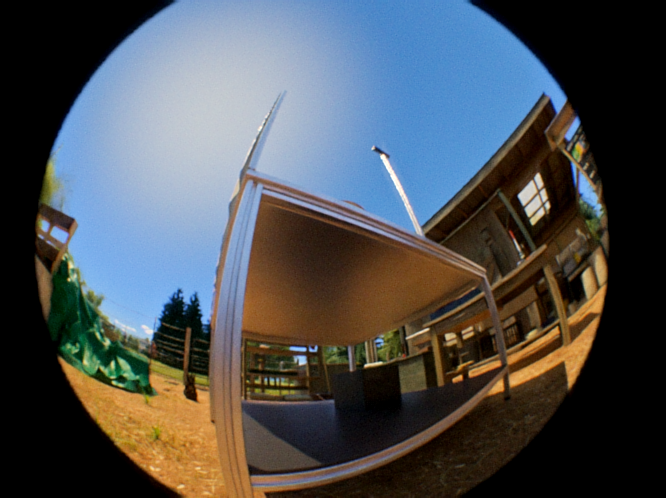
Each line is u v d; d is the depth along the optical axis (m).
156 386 1.711
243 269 0.342
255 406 0.939
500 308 1.519
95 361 0.786
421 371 1.787
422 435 0.280
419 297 1.140
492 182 3.079
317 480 0.164
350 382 0.892
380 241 0.629
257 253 0.709
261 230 0.620
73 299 0.750
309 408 0.982
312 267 0.796
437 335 1.799
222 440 0.163
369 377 0.851
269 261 0.750
